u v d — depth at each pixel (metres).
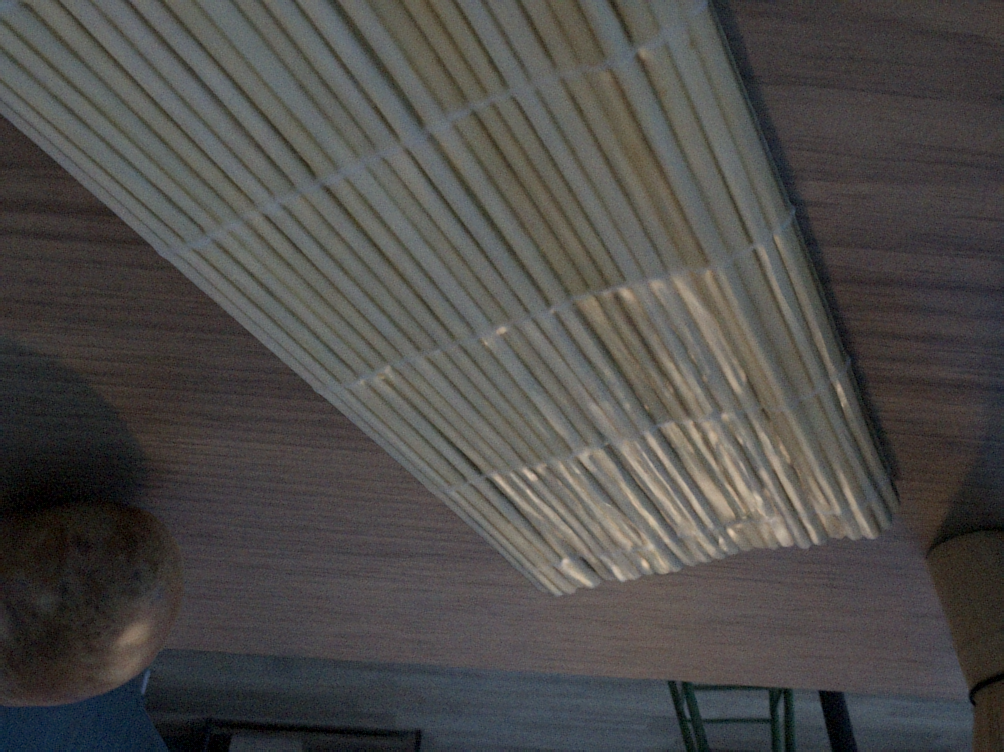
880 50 0.147
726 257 0.170
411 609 0.318
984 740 0.233
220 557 0.292
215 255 0.173
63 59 0.142
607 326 0.191
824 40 0.146
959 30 0.144
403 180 0.162
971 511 0.257
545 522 0.251
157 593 0.234
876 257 0.182
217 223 0.168
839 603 0.305
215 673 3.170
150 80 0.145
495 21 0.137
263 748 3.499
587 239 0.171
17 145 0.167
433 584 0.302
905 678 0.354
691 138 0.150
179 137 0.154
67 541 0.231
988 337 0.200
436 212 0.167
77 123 0.150
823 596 0.301
